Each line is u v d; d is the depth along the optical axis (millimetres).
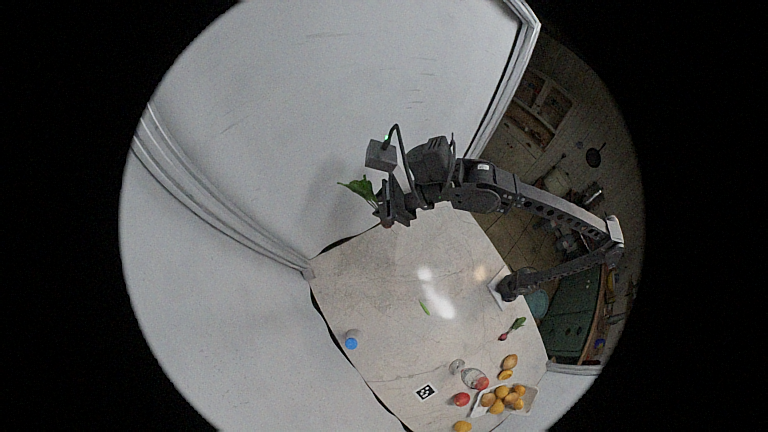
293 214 363
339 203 423
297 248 474
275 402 87
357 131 260
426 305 538
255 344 145
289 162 243
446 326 499
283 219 344
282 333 233
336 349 430
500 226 1617
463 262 619
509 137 1548
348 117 224
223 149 136
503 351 421
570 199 1013
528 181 1845
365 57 143
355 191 325
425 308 526
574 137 768
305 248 507
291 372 174
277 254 373
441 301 545
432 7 72
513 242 1526
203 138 97
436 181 233
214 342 77
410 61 175
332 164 297
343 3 51
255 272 258
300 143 224
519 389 231
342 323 494
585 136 587
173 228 76
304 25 64
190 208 113
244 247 259
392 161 202
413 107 279
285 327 260
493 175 196
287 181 276
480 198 202
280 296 328
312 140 230
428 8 74
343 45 112
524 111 1289
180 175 76
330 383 241
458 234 678
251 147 174
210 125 96
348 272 583
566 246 1248
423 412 310
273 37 60
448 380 386
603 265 464
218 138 119
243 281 210
